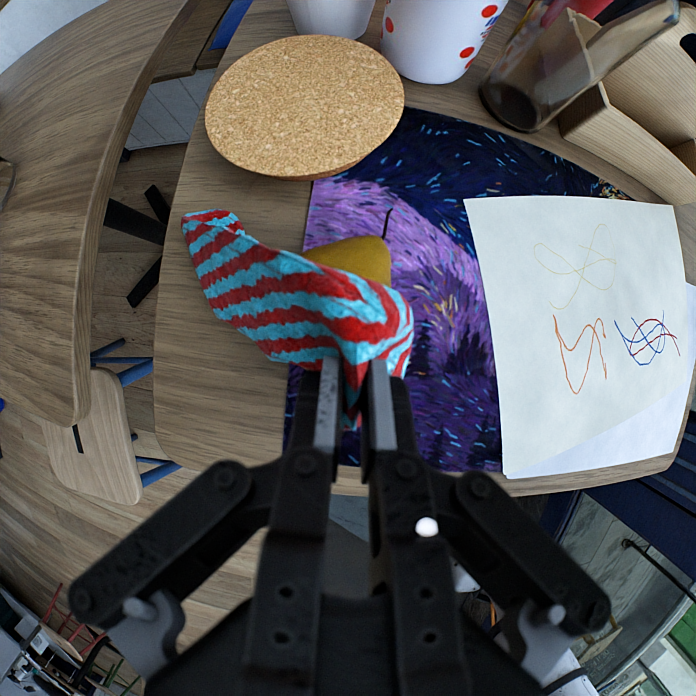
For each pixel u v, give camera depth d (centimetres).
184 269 19.0
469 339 20.0
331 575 105.0
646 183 18.2
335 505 68.7
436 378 20.2
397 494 6.5
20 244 17.7
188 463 20.6
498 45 17.0
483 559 6.7
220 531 7.0
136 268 89.5
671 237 19.3
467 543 7.2
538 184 18.8
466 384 20.4
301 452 7.2
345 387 10.0
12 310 18.4
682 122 11.2
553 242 19.2
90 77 15.7
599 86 11.7
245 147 15.3
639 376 20.9
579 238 19.2
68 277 18.5
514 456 21.0
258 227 18.8
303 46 14.3
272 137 15.2
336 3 11.9
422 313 19.7
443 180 18.7
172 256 18.8
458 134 18.3
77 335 19.6
